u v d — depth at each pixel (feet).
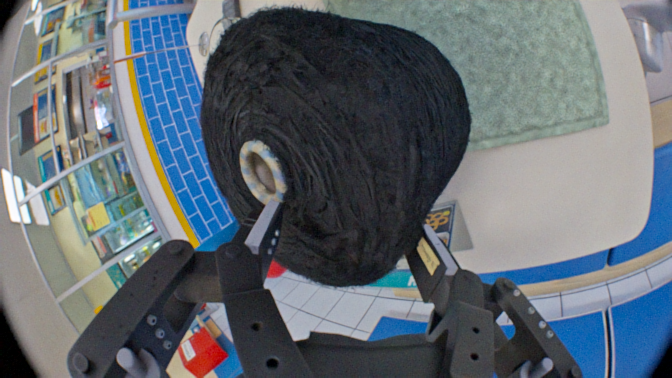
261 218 0.279
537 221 0.597
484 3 0.445
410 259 0.352
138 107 3.789
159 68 4.259
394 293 2.929
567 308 1.240
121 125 3.375
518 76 0.483
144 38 3.848
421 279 0.299
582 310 1.065
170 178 4.267
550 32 0.365
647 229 0.573
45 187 1.632
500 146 0.605
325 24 0.206
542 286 1.595
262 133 0.335
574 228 0.505
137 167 3.614
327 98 0.235
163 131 4.279
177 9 1.656
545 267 1.392
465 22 0.505
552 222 0.560
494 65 0.513
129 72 3.571
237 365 2.412
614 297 0.810
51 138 1.832
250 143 0.337
